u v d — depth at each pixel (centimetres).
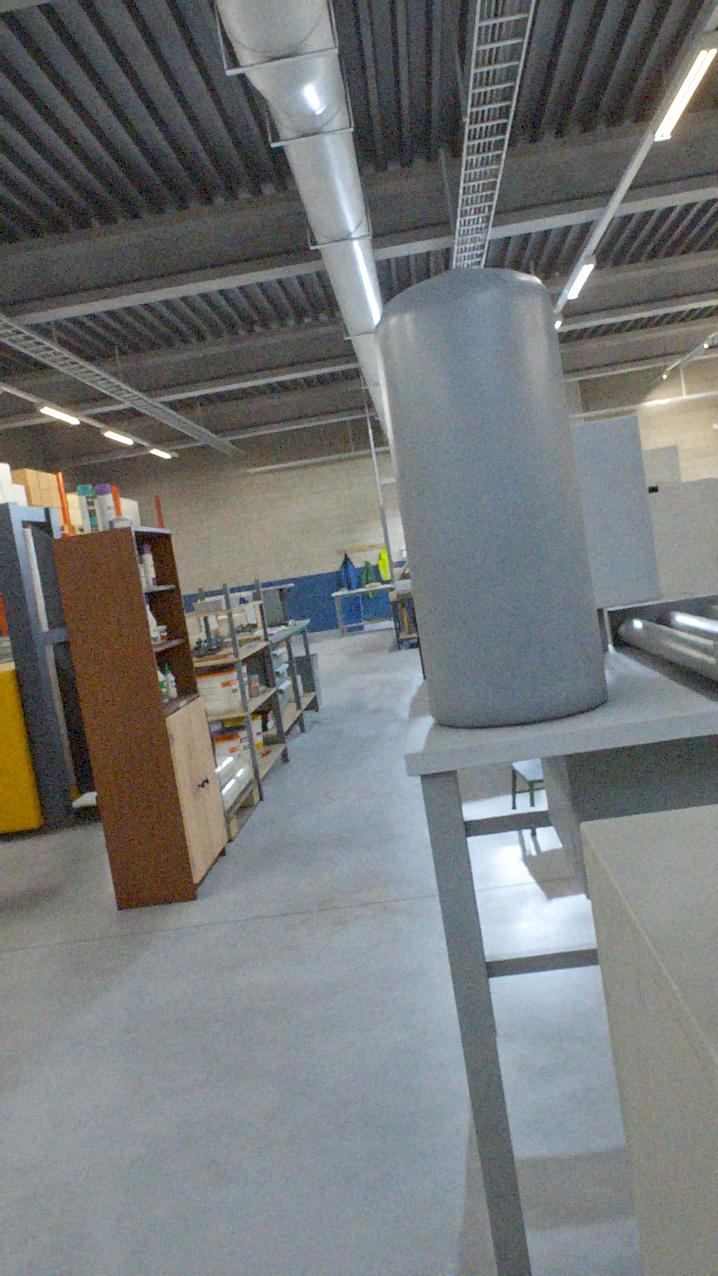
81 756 630.7
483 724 164.4
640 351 1815.4
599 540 230.0
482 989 158.7
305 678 916.3
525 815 251.7
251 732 569.2
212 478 2088.0
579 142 869.1
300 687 879.5
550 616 161.2
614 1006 72.7
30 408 1421.0
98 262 919.4
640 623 227.1
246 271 899.3
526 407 159.4
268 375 1381.5
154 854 407.6
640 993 58.8
